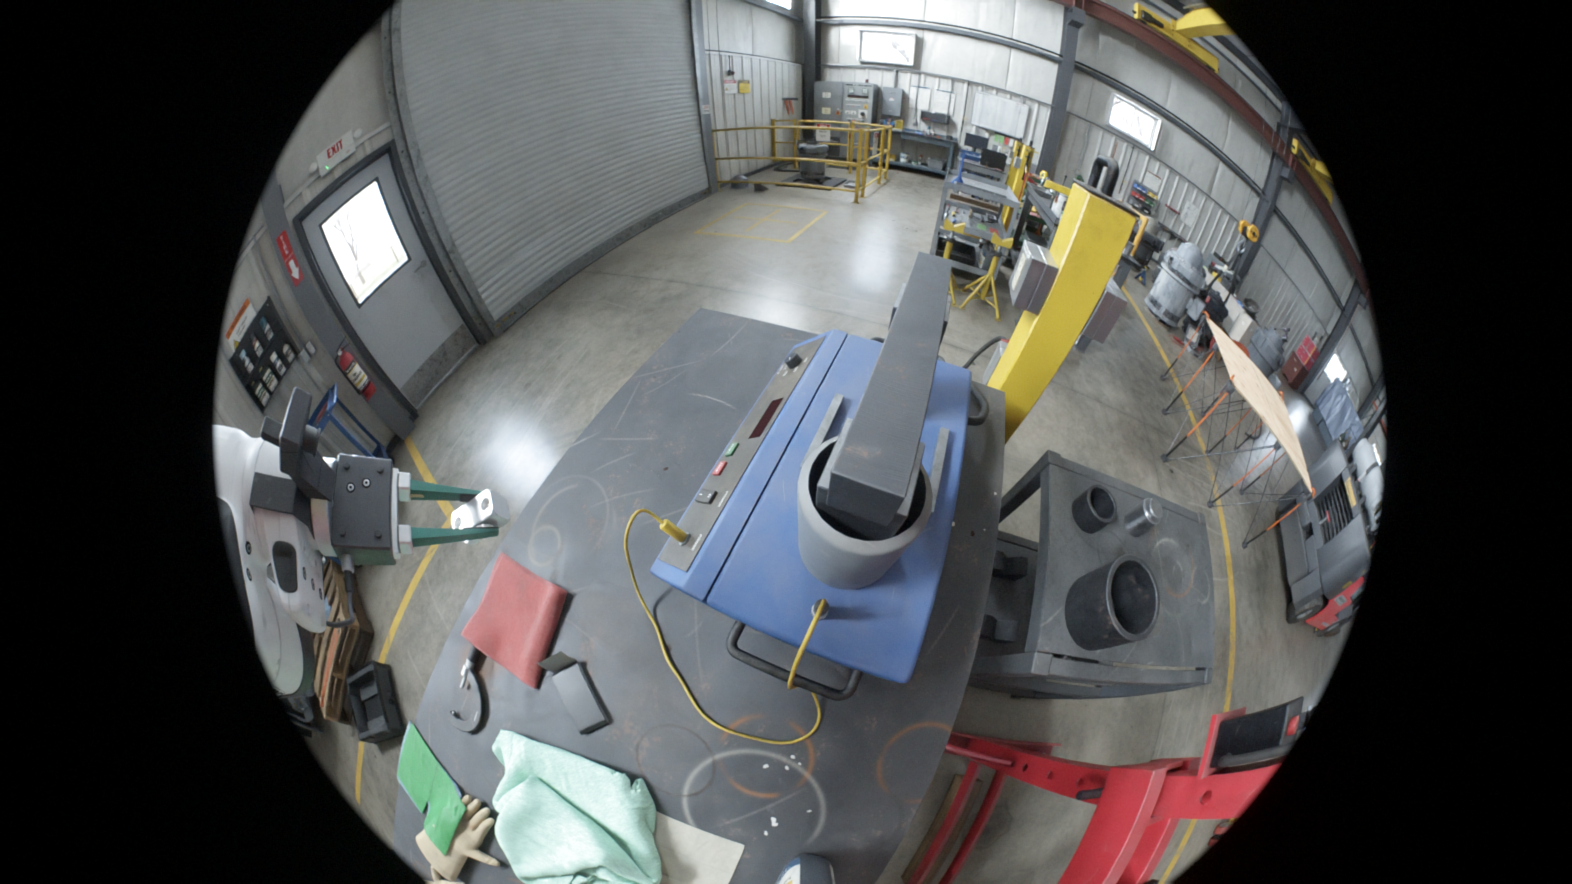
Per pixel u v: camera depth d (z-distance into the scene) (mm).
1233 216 2371
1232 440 1561
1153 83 1774
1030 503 1398
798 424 446
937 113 4939
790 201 4017
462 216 1558
